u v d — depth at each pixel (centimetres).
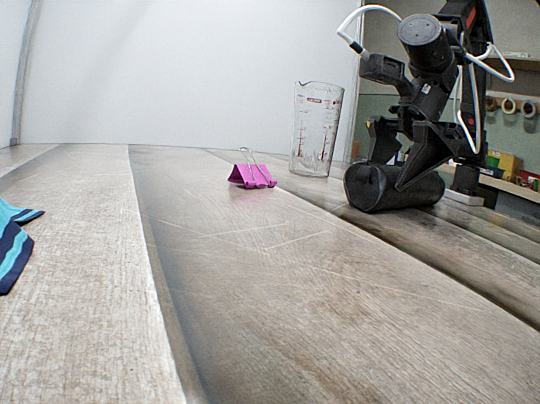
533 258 24.4
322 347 11.5
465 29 32.5
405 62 225.9
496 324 12.7
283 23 84.1
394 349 11.4
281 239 23.1
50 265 14.7
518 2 108.6
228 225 24.8
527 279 18.7
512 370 8.9
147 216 24.6
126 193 30.8
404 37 30.7
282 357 10.8
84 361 9.0
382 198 33.0
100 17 67.1
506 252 25.7
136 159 54.3
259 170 41.5
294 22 85.0
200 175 44.8
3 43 48.0
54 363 8.5
